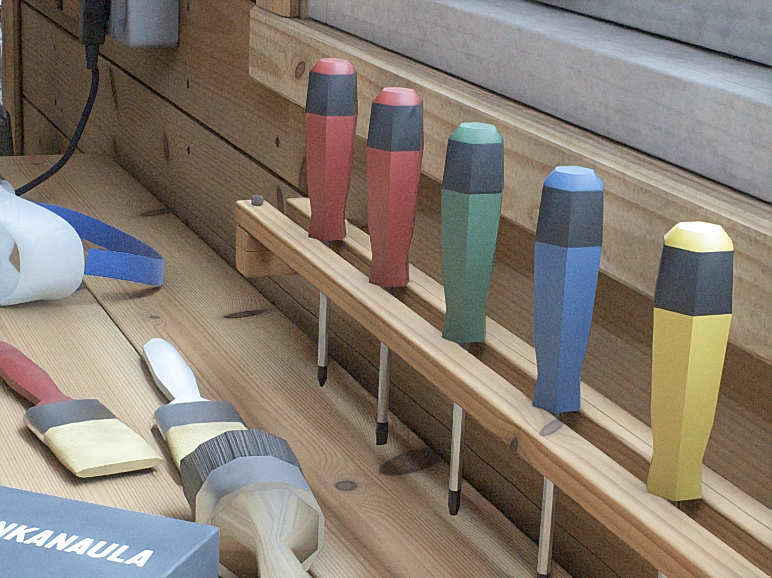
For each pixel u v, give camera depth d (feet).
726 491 2.184
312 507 2.736
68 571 2.321
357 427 3.453
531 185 2.805
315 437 3.389
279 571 2.547
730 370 2.396
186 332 4.003
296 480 2.755
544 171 2.758
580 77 2.749
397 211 2.979
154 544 2.415
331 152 3.255
